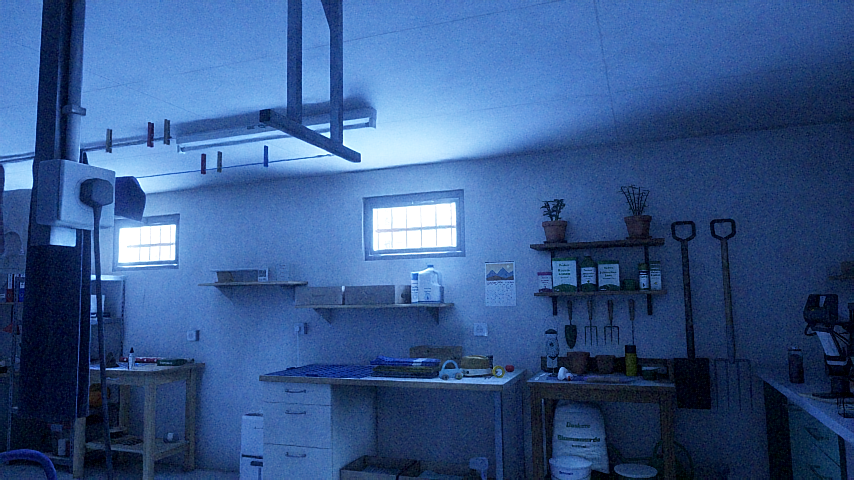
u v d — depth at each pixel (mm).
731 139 3518
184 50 2215
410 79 2555
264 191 4702
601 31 2118
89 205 809
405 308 4179
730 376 3411
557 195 3862
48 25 850
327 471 3549
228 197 4826
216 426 4672
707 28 2107
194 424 4661
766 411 3298
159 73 2435
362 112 2924
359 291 3988
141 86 2578
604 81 2620
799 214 3357
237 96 2729
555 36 2153
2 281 5727
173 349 4894
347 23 2022
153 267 5088
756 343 3378
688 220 3565
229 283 4418
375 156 3942
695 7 1950
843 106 3033
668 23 2063
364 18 1988
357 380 3497
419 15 1974
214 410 4692
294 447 3644
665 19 2033
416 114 3049
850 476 2015
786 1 1918
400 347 4167
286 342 4507
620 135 3524
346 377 3552
